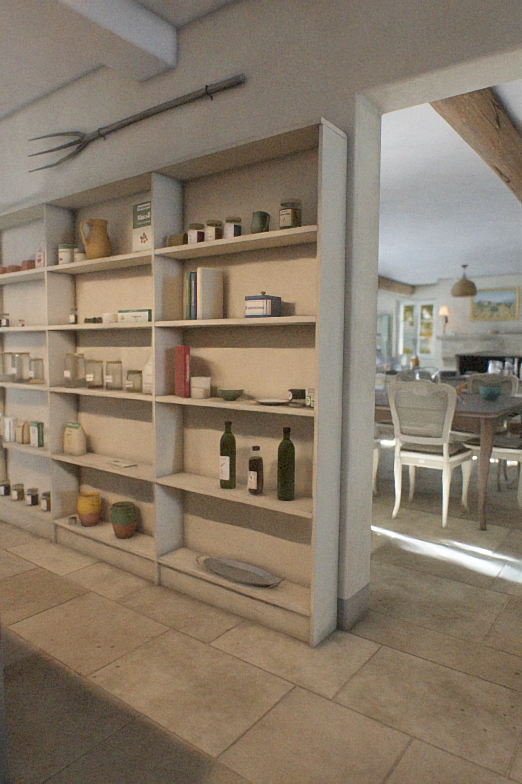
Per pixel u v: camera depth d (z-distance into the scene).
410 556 2.855
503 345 8.616
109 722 1.549
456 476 4.691
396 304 10.746
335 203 1.895
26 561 2.725
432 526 3.347
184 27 2.389
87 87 2.835
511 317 8.759
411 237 6.041
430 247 6.609
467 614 2.219
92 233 2.650
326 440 1.943
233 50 2.230
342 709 1.621
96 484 3.005
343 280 1.977
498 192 4.267
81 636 2.020
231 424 2.250
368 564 2.220
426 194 4.363
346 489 2.042
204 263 2.405
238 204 2.267
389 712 1.608
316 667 1.840
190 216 2.439
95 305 2.905
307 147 2.013
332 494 2.006
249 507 2.339
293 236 1.941
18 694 1.666
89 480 3.043
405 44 1.790
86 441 3.036
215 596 2.272
